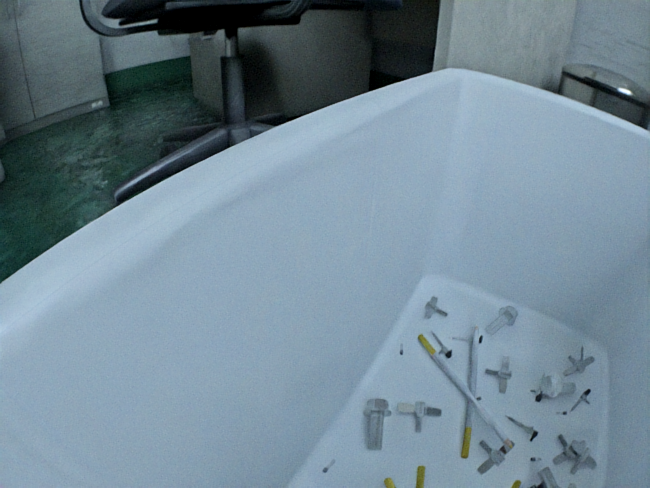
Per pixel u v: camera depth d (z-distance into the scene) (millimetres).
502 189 433
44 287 66
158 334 100
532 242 441
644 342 323
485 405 381
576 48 715
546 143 368
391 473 320
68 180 848
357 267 246
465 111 402
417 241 393
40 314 63
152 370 101
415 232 363
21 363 59
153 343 99
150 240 88
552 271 444
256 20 470
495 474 309
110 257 79
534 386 398
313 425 286
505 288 505
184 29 460
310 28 1080
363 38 1232
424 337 459
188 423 125
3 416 55
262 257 137
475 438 347
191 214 99
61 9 1108
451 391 400
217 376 133
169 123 1219
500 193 437
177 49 1949
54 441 70
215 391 135
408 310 506
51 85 1288
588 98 555
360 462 330
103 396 85
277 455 227
